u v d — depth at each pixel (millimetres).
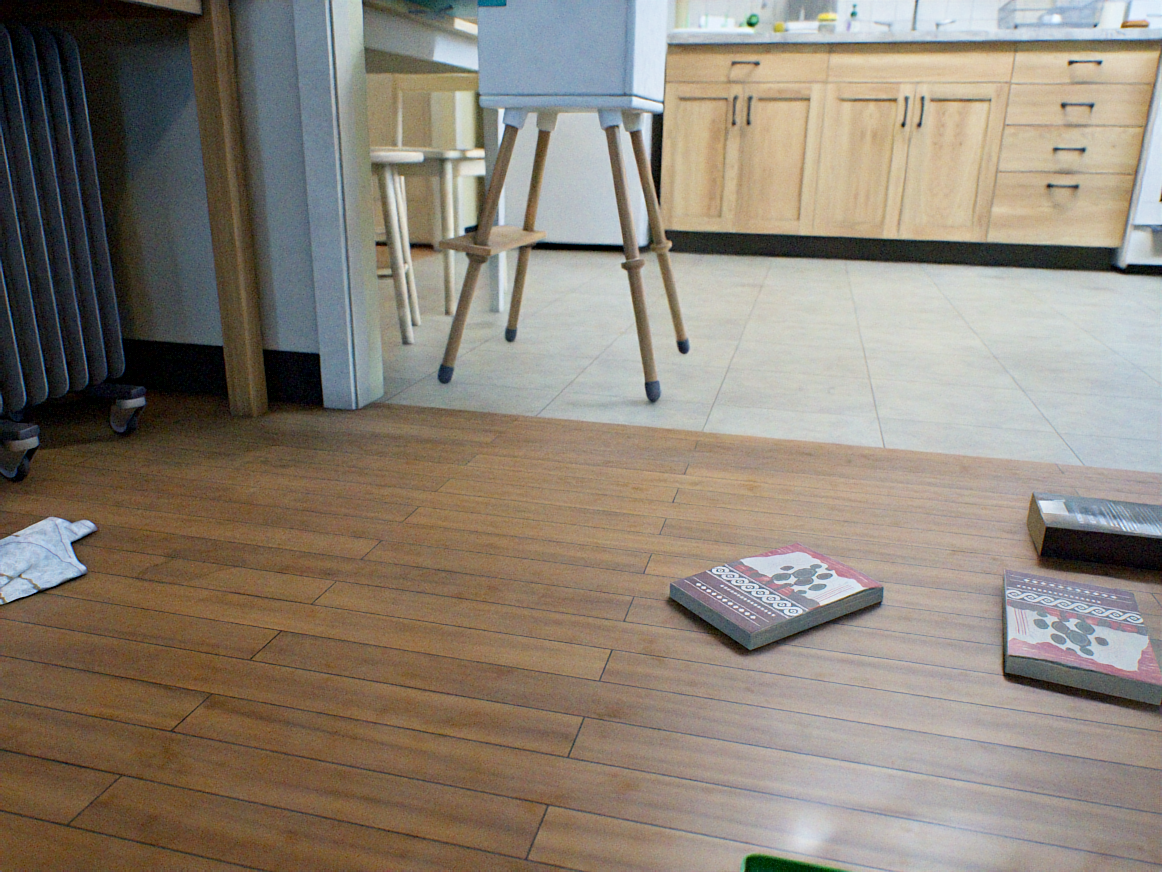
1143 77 3409
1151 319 2674
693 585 983
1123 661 849
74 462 1375
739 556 1097
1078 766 734
